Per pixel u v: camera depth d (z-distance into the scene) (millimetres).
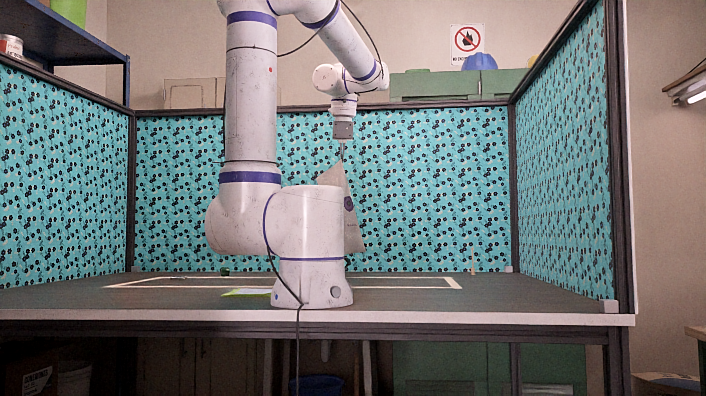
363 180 2442
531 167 2062
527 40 3104
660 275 2949
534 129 2004
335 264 1269
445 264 2378
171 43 3320
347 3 3225
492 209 2371
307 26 1473
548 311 1168
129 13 3360
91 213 2254
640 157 3000
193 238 2511
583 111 1438
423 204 2406
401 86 2643
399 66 3169
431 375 2538
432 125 2425
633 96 3025
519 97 2241
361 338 1195
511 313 1154
